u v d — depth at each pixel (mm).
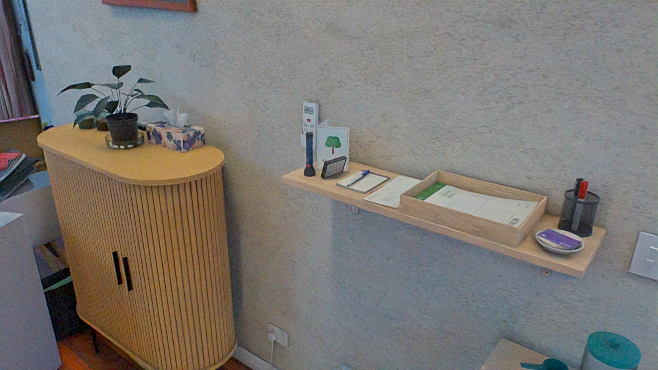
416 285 1753
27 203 2535
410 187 1534
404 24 1479
